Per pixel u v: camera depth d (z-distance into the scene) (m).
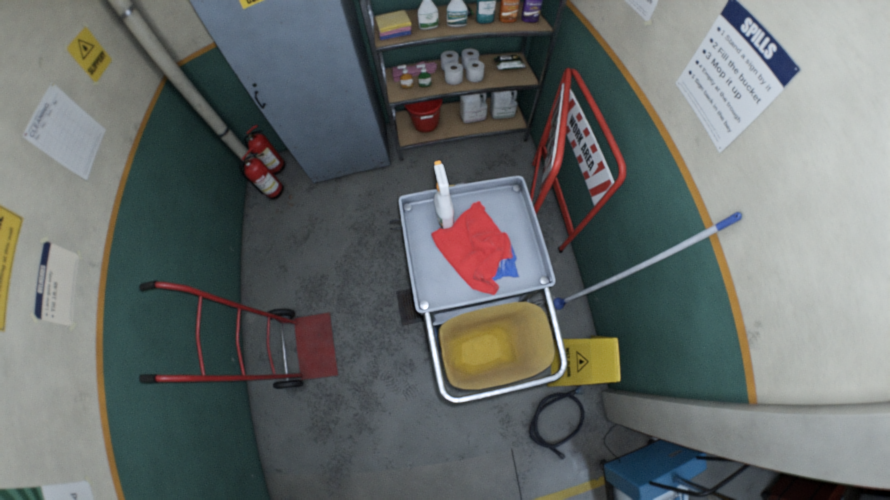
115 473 0.575
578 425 1.703
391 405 1.775
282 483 1.601
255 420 1.724
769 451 0.508
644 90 0.963
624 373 1.559
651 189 1.108
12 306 0.304
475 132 2.158
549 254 2.035
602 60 1.149
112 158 0.857
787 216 0.506
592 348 1.412
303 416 1.746
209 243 1.685
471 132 2.159
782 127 0.449
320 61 1.214
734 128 0.615
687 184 0.893
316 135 1.695
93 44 0.545
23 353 0.323
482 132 2.158
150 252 1.139
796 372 0.491
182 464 0.983
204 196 1.664
